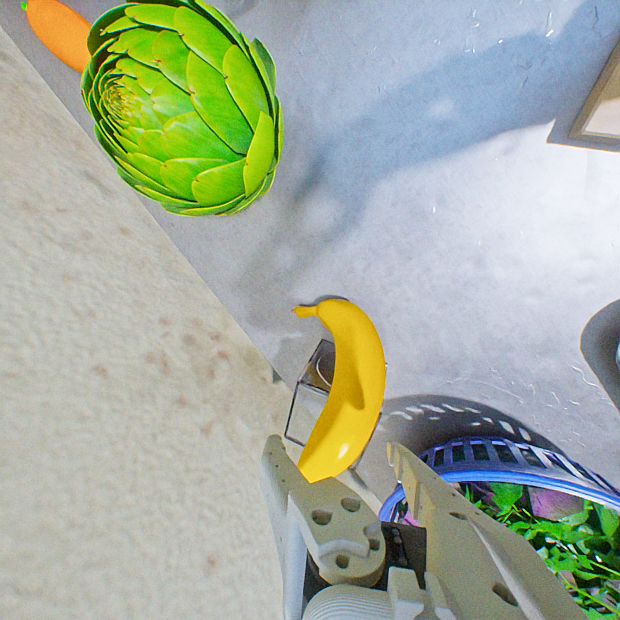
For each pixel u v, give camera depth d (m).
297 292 0.280
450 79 0.176
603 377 0.212
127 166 0.137
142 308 0.266
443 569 0.058
